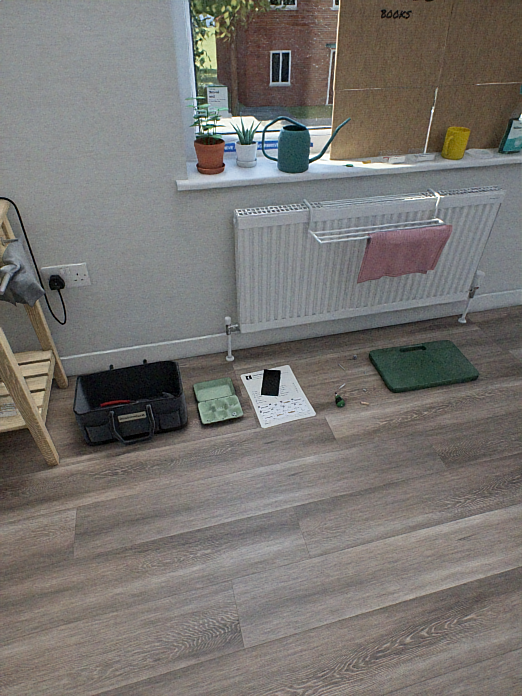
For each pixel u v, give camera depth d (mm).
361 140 1614
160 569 1212
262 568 1216
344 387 1771
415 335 2042
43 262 1500
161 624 1108
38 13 1107
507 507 1368
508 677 1032
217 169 1480
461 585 1188
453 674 1035
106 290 1624
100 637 1085
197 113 1536
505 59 1586
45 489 1400
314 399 1718
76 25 1139
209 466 1473
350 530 1304
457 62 1549
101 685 1012
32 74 1178
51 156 1309
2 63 1149
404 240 1523
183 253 1610
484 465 1488
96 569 1211
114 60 1204
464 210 1693
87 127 1286
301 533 1295
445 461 1498
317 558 1239
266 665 1044
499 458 1510
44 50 1154
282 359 1901
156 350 1836
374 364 1863
